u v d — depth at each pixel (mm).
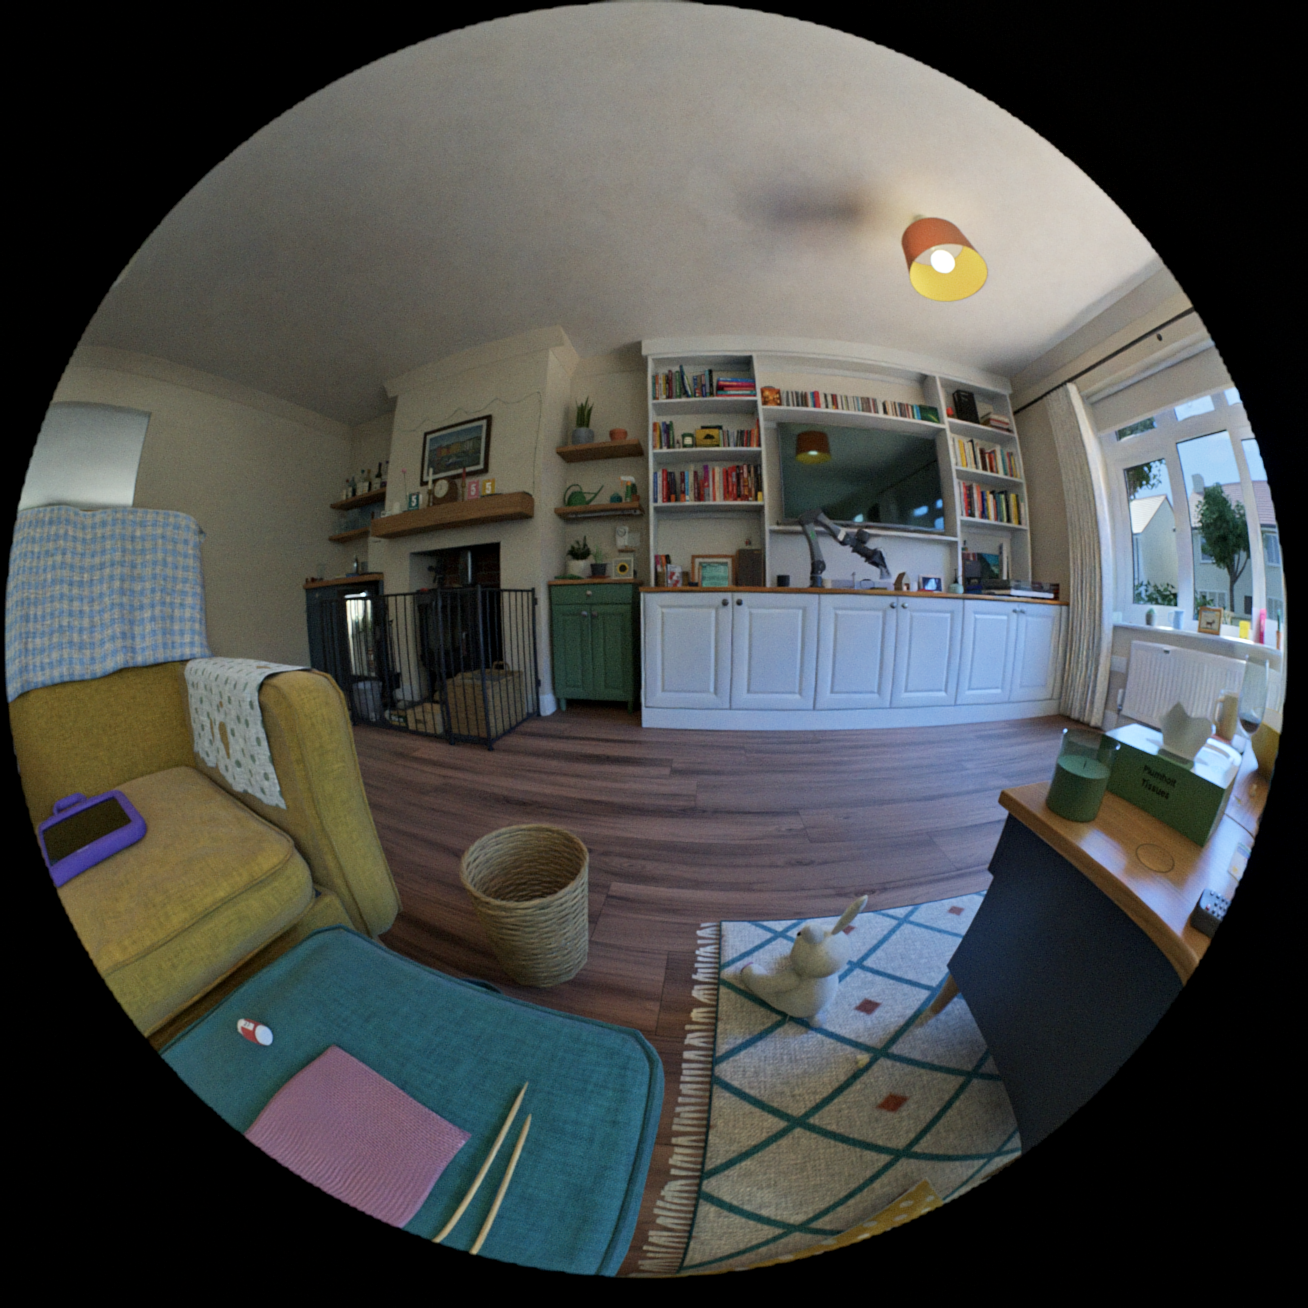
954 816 876
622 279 1403
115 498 1355
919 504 1902
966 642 1600
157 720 326
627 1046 182
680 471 2070
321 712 350
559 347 1934
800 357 1849
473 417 2007
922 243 657
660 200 886
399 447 2121
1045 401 1240
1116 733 243
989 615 1564
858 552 1751
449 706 1716
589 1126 108
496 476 2024
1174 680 608
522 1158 73
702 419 2173
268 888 224
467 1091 116
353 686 1869
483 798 1157
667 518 2271
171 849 160
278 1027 95
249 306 757
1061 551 1500
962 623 1601
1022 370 1370
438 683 1583
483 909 443
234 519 1622
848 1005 390
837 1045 318
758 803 1141
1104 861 142
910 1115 147
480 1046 160
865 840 866
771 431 2111
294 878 262
